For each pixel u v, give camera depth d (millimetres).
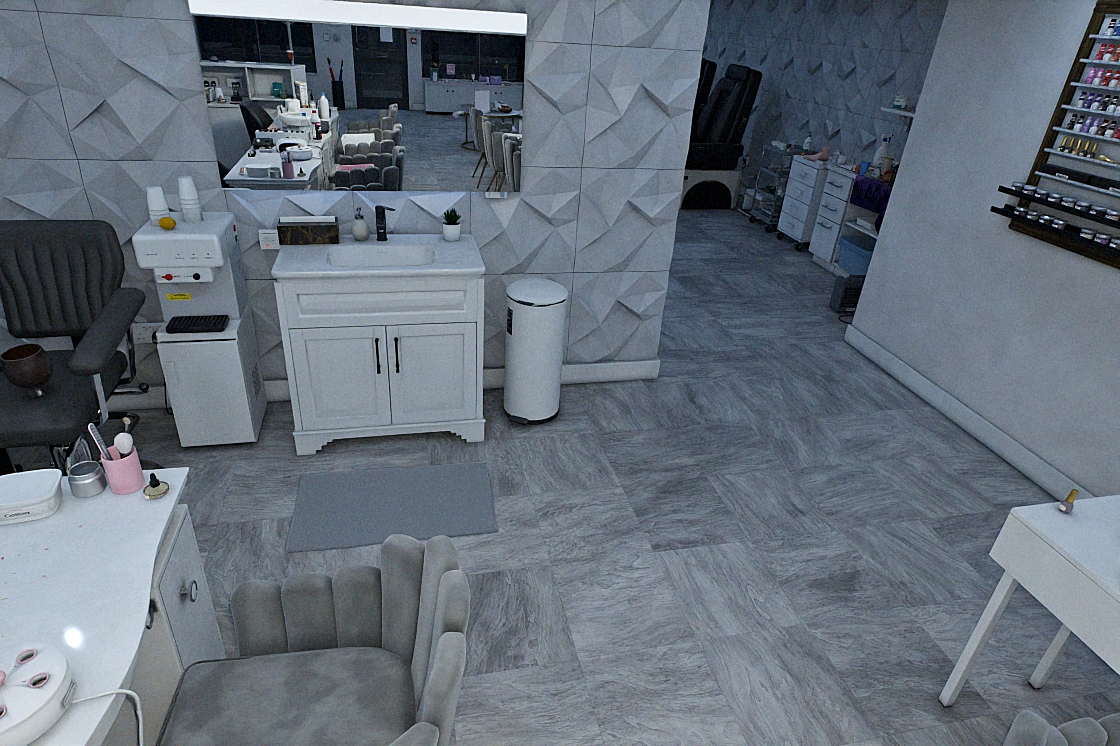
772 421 3521
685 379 3870
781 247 6288
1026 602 2496
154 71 2614
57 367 2398
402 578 1510
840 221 5467
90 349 2143
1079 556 1616
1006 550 1793
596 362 3729
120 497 1587
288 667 1533
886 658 2233
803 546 2689
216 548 2480
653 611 2347
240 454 2987
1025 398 3218
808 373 4035
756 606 2397
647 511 2818
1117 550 1644
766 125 7470
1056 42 2980
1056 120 2970
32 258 2431
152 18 2554
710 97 7318
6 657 1118
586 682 2082
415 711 1490
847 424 3541
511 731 1926
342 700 1467
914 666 2212
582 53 2946
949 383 3661
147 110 2679
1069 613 1629
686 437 3335
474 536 2621
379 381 2926
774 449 3290
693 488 2976
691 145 6931
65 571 1380
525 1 2793
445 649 1170
